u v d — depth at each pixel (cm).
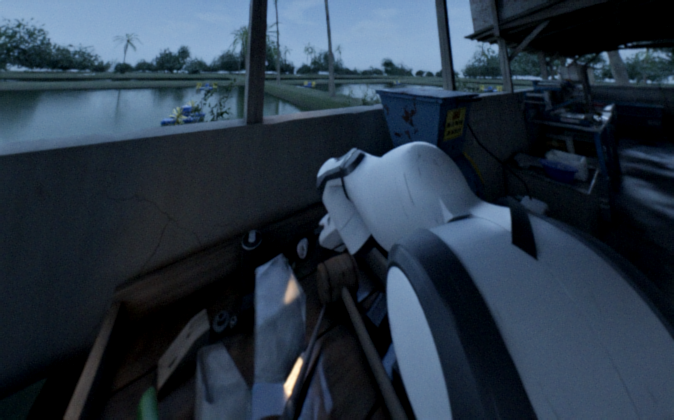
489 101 236.0
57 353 54.9
